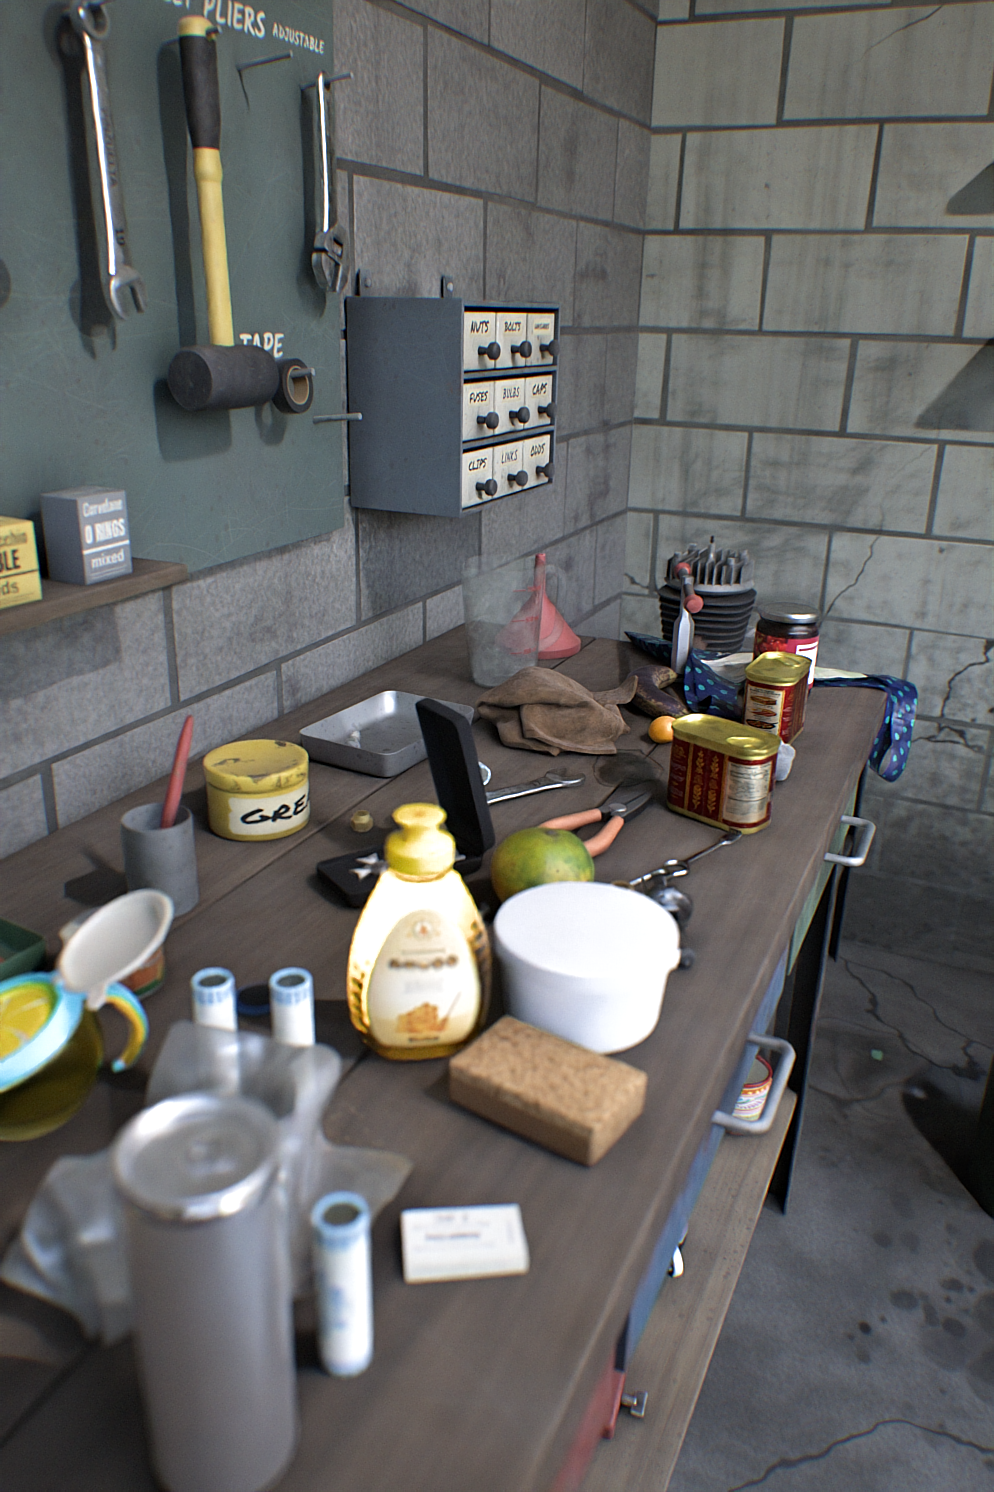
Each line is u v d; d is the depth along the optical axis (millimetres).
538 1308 534
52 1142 632
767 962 831
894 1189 1794
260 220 1123
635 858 979
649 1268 703
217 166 982
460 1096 666
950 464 2111
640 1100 659
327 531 1329
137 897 673
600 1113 623
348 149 1268
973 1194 1787
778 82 2030
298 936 846
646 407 2317
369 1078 692
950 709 2252
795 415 2201
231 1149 410
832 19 1963
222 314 1018
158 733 1143
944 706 2255
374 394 1330
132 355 997
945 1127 1935
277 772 978
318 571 1360
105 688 1065
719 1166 1525
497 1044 679
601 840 980
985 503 2107
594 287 2011
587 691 1277
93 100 870
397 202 1380
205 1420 418
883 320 2081
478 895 911
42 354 906
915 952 2444
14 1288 537
